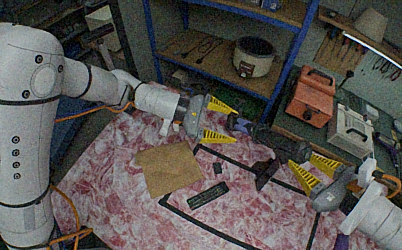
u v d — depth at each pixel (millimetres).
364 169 191
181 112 425
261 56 911
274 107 1617
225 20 1217
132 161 686
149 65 1294
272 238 531
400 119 916
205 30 1374
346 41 825
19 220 117
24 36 90
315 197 262
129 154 703
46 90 126
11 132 99
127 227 530
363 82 958
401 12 530
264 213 587
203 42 1282
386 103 930
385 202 175
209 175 672
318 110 744
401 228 133
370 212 180
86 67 251
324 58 1018
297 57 1139
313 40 984
